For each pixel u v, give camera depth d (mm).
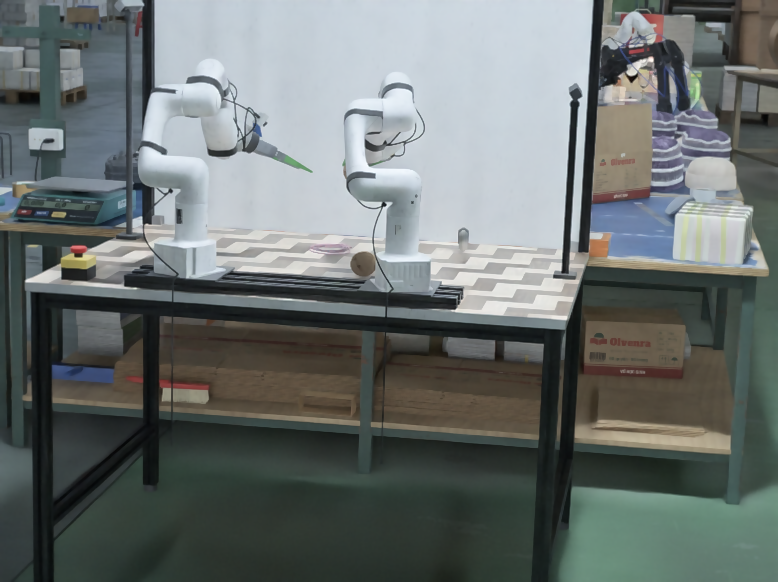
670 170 6427
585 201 4620
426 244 4692
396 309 3847
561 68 4586
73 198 5305
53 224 5231
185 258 3912
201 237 3967
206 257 3958
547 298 4006
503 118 4646
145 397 4951
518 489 5145
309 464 5324
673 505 5045
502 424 5223
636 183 6192
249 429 5688
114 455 4642
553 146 4631
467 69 4640
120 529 4681
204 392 5358
